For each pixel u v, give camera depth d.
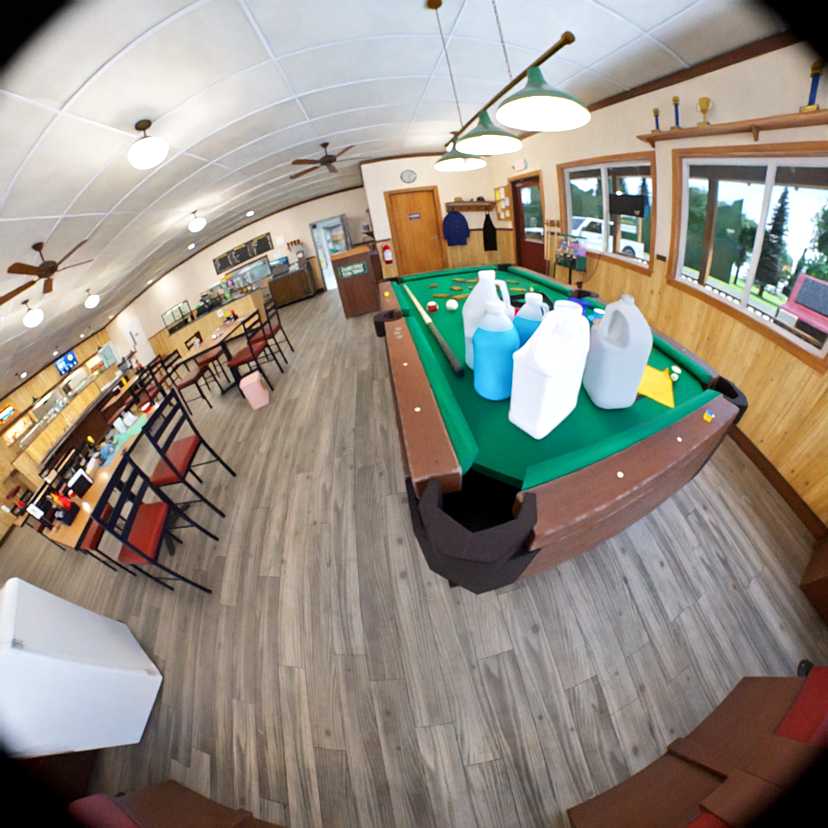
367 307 3.958
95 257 1.186
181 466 1.111
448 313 1.254
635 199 1.299
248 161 1.713
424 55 0.626
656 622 0.505
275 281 5.814
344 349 3.022
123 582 0.769
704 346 1.194
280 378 2.752
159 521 0.798
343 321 3.935
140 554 0.572
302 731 0.389
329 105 1.159
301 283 6.020
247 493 1.497
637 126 0.712
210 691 0.431
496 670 0.608
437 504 0.423
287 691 0.543
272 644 0.729
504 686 0.542
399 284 2.075
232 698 0.441
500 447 0.557
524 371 0.492
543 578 0.886
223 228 4.221
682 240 1.060
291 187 3.528
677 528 0.791
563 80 0.691
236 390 2.776
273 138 1.438
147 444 2.230
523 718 0.404
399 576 1.022
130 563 0.591
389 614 0.878
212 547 1.150
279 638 0.760
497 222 4.254
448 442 0.532
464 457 0.498
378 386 2.258
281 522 1.306
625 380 0.498
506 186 3.322
